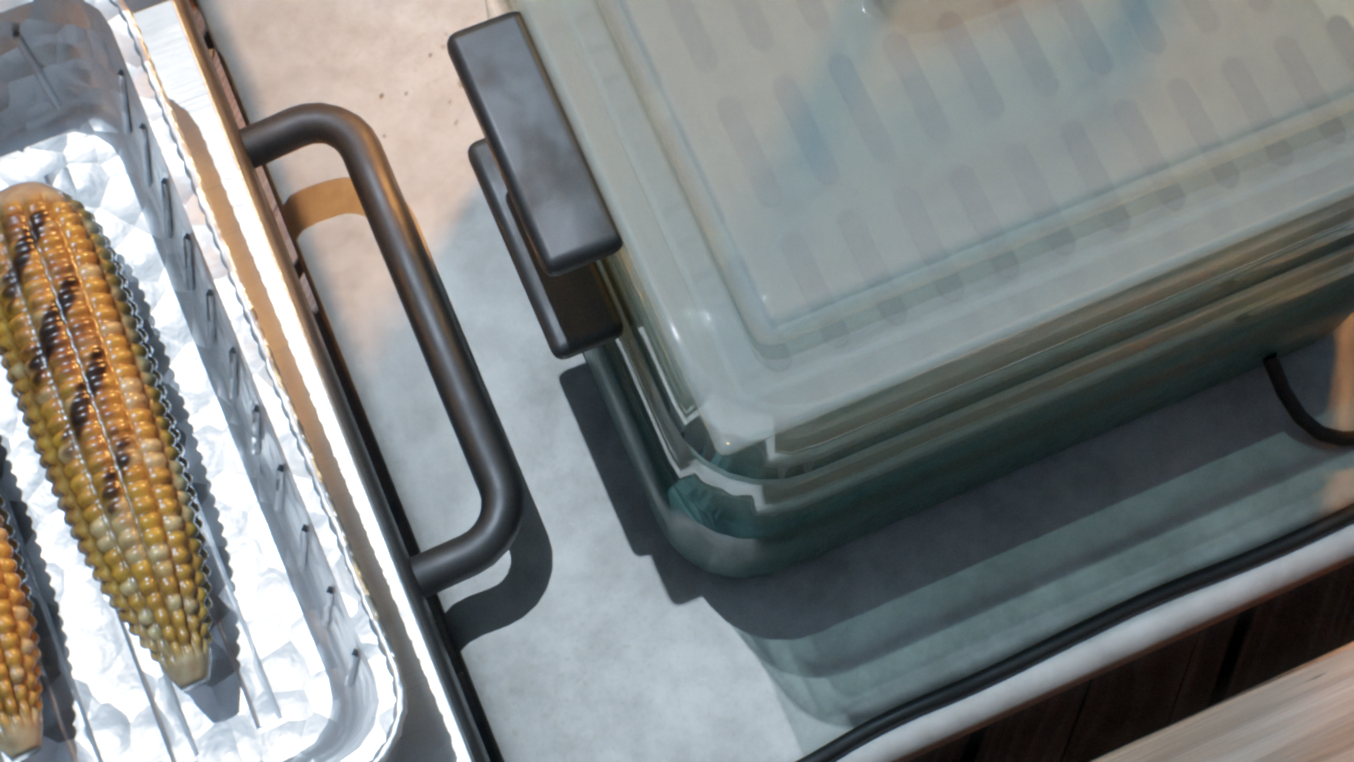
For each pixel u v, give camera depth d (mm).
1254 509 745
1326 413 757
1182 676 1475
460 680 760
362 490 673
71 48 681
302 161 773
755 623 725
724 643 722
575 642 721
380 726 590
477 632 721
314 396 682
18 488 669
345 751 618
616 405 697
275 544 666
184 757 643
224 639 656
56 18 667
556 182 541
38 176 702
